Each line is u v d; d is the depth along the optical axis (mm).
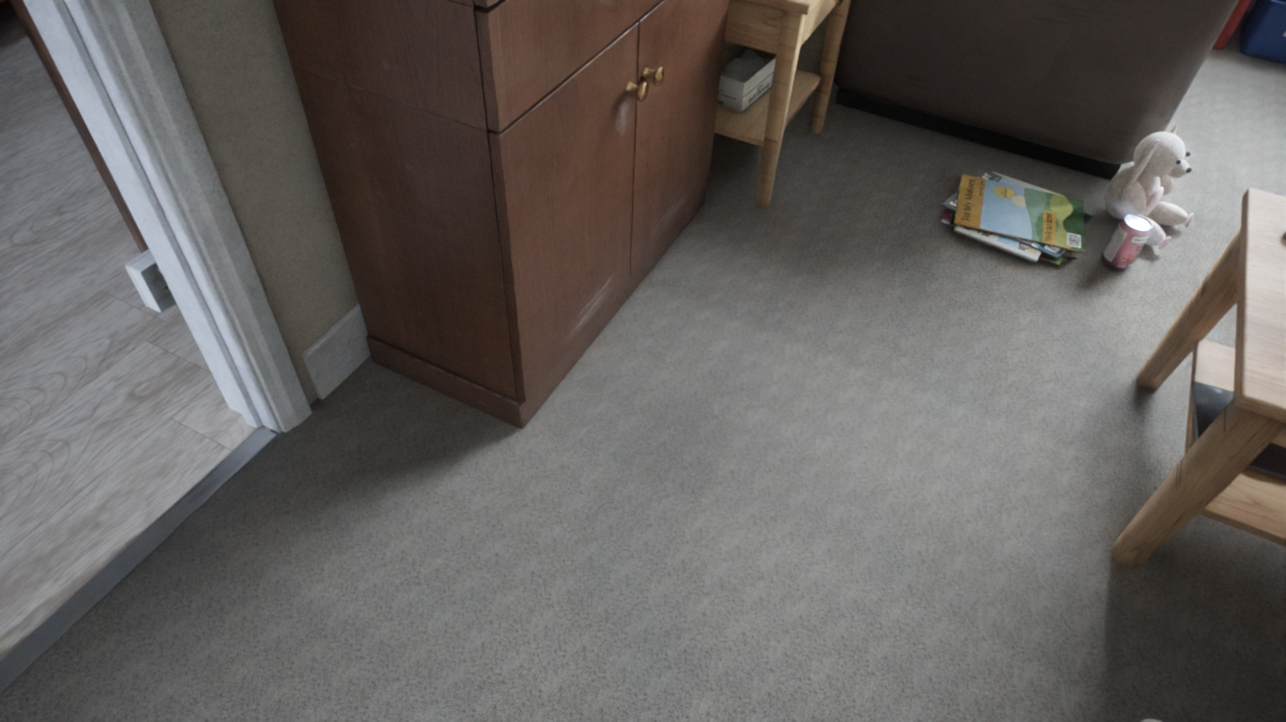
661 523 1376
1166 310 1788
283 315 1373
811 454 1486
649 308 1732
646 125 1481
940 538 1377
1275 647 1270
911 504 1421
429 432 1487
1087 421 1565
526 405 1471
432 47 1021
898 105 2221
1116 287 1834
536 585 1291
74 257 1771
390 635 1228
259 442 1453
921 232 1944
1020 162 2164
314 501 1380
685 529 1370
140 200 1130
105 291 1704
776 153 1876
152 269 1299
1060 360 1673
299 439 1466
